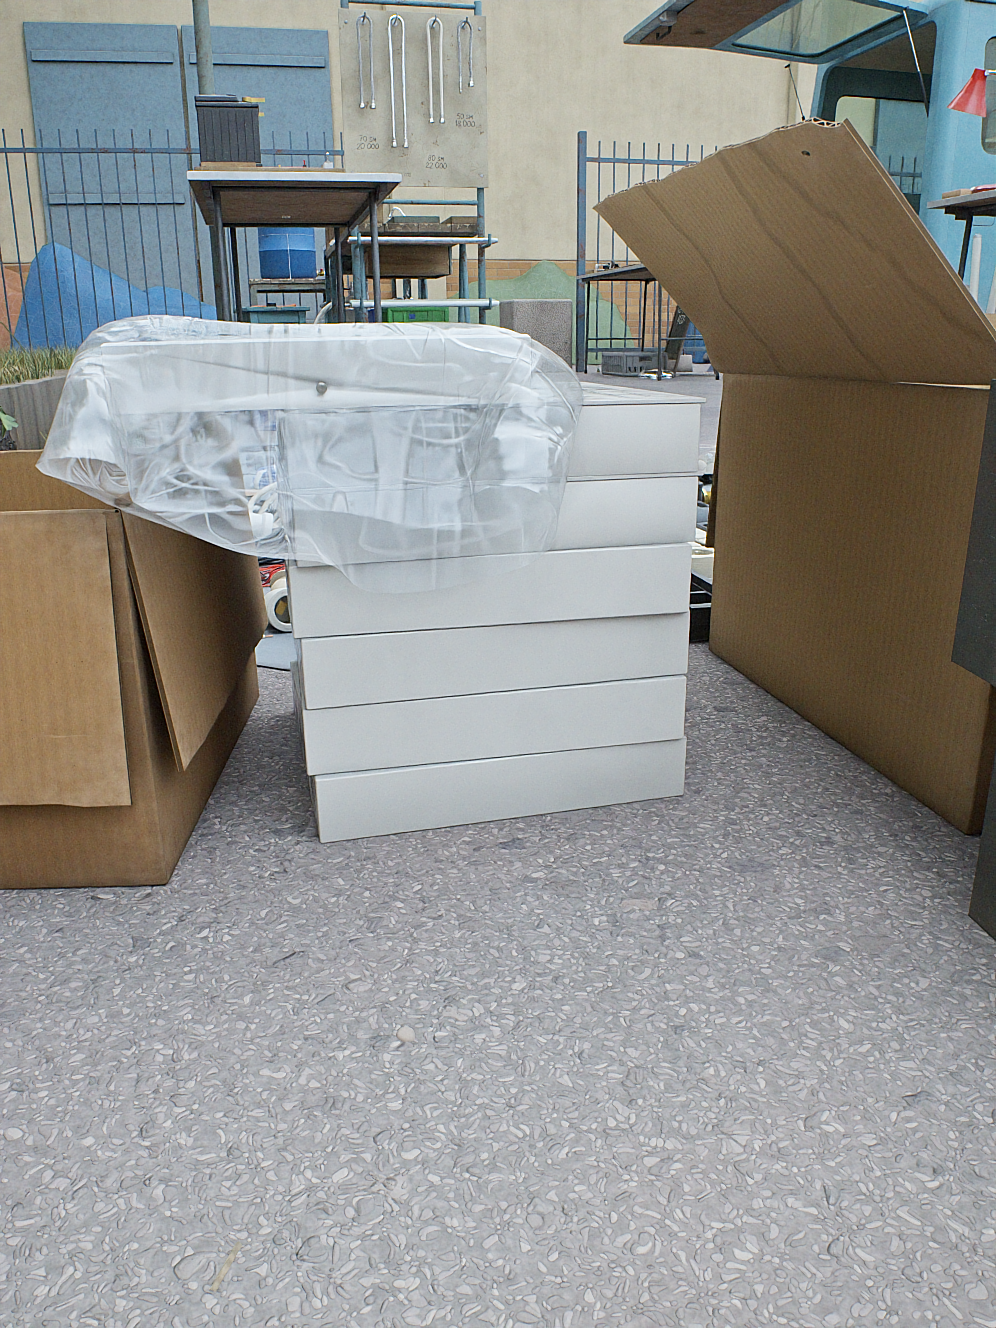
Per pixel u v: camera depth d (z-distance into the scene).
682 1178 0.356
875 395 0.653
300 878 0.562
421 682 0.588
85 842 0.542
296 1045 0.427
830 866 0.567
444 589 0.573
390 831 0.609
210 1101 0.395
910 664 0.638
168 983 0.469
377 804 0.601
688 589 0.604
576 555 0.583
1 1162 0.363
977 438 0.559
